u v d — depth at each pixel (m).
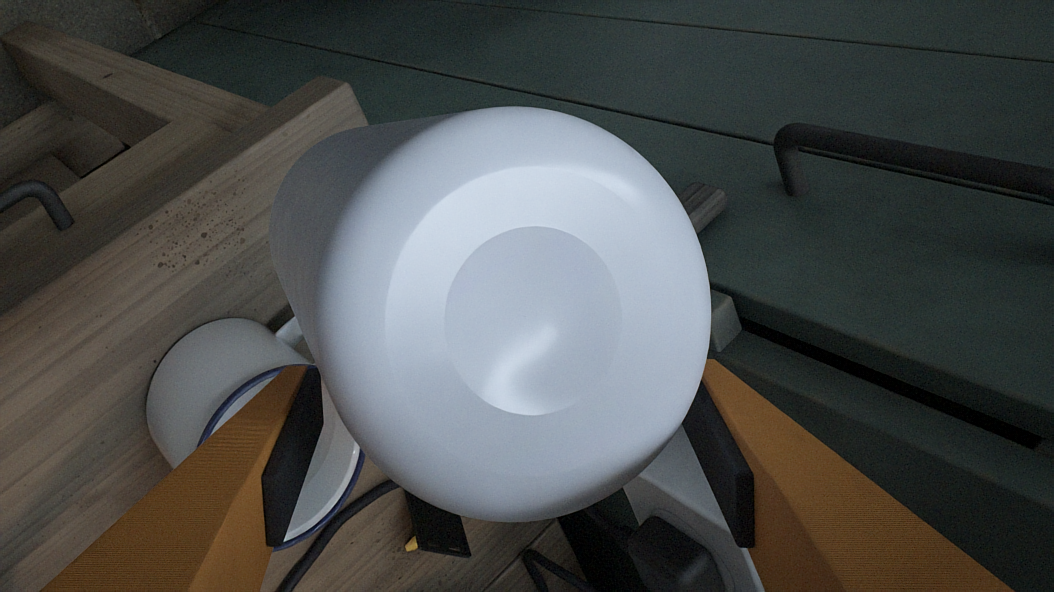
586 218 0.117
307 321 0.130
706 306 0.121
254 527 0.111
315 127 0.523
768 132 0.540
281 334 0.501
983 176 0.389
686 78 0.629
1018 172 0.378
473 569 0.625
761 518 0.107
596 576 0.768
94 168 1.207
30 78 1.226
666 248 0.119
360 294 0.113
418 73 0.821
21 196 0.537
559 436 0.115
